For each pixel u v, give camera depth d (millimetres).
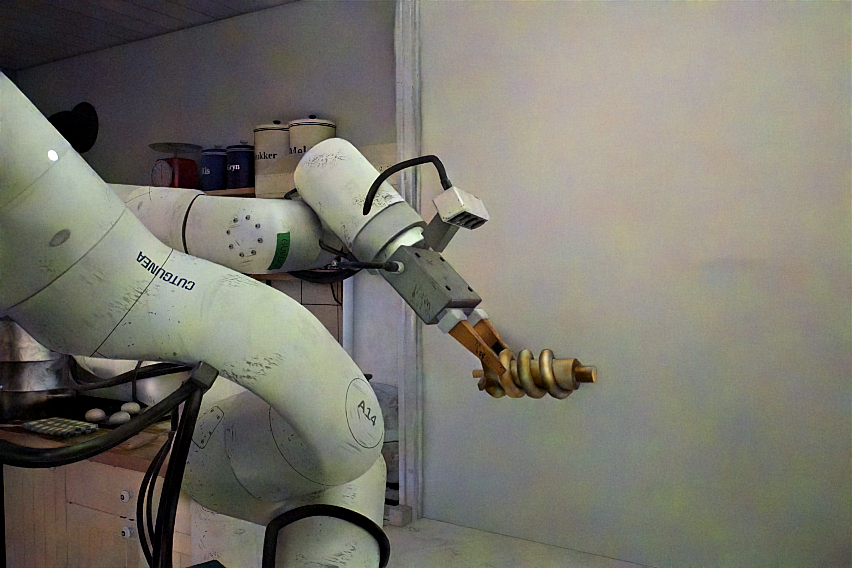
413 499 1223
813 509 924
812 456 923
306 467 429
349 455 429
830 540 914
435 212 1219
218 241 723
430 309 668
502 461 1163
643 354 1037
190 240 740
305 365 412
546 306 1116
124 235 388
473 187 1179
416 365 1234
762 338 952
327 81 2379
